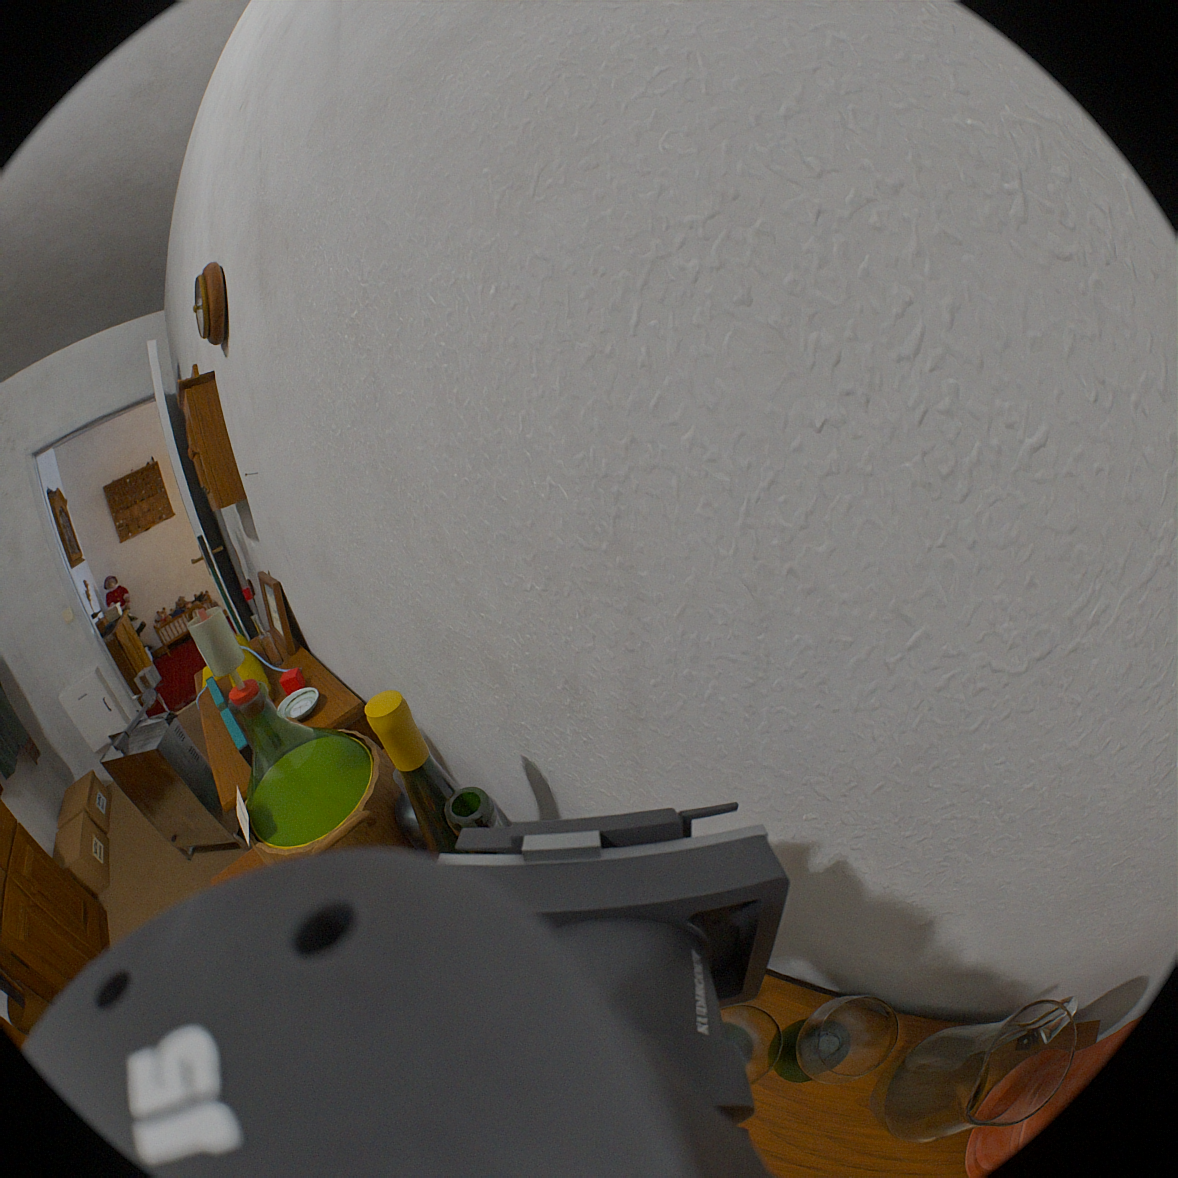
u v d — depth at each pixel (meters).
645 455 0.167
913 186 0.055
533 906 0.088
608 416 0.169
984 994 0.128
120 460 2.503
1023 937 0.102
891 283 0.079
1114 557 0.056
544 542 0.229
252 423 0.528
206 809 1.027
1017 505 0.081
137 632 2.830
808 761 0.181
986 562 0.096
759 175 0.083
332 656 0.775
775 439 0.131
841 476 0.121
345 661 0.705
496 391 0.200
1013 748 0.104
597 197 0.118
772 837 0.220
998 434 0.078
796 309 0.104
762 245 0.098
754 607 0.167
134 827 1.183
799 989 0.257
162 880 0.960
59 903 0.430
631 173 0.105
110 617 2.245
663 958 0.073
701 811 0.117
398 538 0.339
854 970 0.225
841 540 0.131
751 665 0.180
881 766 0.153
